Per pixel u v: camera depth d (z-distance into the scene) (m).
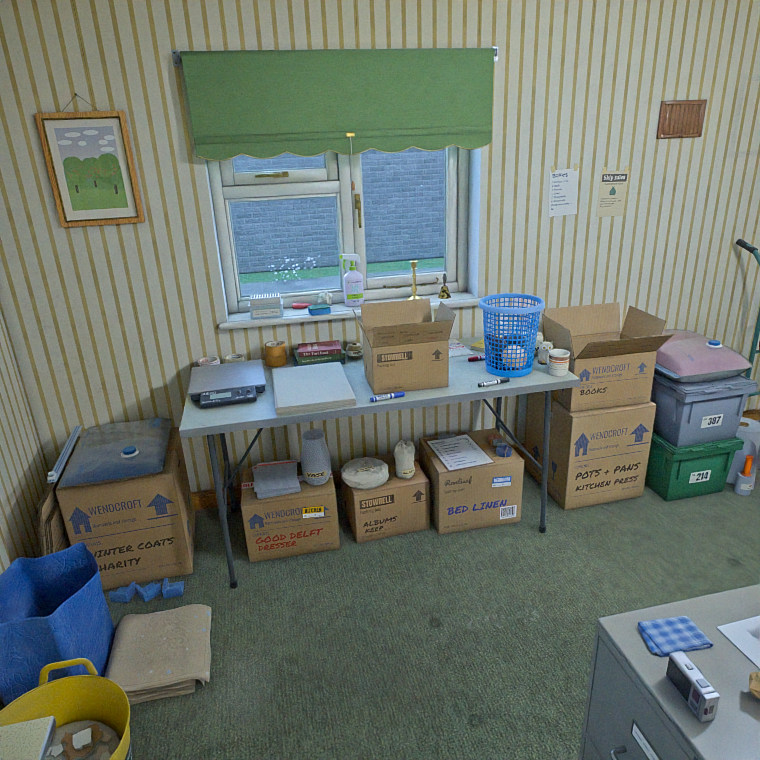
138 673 1.975
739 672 1.129
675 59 2.701
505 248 2.852
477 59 2.464
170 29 2.239
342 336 2.832
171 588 2.390
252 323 2.670
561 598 2.317
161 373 2.706
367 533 2.674
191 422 2.157
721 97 2.815
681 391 2.657
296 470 2.638
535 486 3.060
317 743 1.797
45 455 2.725
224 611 2.322
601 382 2.678
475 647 2.111
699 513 2.793
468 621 2.226
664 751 1.084
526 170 2.736
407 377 2.321
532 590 2.364
